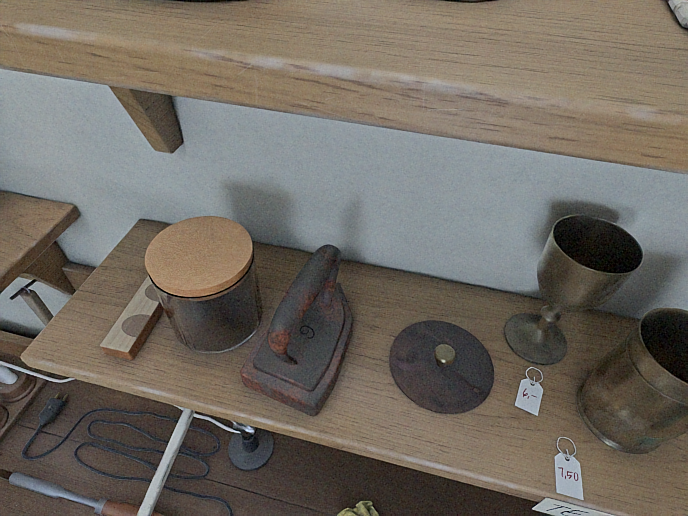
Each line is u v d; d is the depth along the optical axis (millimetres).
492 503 804
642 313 508
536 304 519
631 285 483
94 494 794
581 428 416
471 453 396
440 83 152
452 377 446
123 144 519
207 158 502
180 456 845
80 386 938
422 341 475
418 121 162
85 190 595
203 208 564
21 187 625
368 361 459
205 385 434
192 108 459
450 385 440
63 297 834
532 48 174
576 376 454
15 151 574
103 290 513
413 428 411
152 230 587
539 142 156
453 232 491
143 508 470
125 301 503
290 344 433
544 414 424
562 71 160
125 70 177
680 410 339
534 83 152
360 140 437
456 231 489
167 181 545
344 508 791
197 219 441
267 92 169
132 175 552
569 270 368
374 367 454
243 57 162
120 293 511
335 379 430
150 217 602
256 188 517
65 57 180
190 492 796
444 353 440
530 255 488
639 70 162
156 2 199
